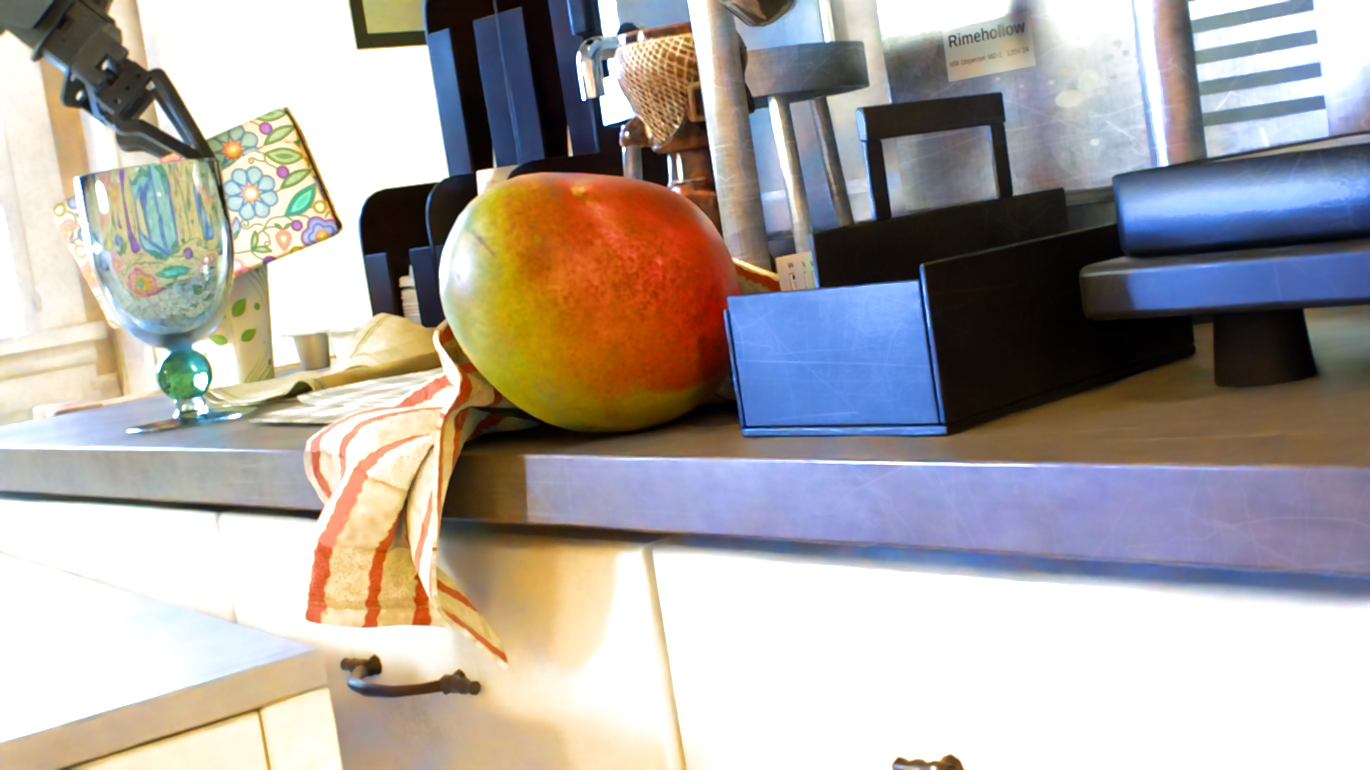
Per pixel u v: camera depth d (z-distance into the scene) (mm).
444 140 1561
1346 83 730
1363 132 715
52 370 2536
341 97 2691
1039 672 581
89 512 1128
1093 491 516
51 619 848
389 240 1518
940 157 1160
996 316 623
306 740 696
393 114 2754
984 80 1123
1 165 2498
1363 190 544
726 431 696
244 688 681
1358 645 496
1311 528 466
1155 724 551
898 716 632
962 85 1136
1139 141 1048
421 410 806
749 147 1036
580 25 1201
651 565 727
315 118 2659
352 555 774
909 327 604
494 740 828
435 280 1430
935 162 1164
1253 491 477
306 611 766
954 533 558
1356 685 498
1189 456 500
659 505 662
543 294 668
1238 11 986
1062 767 581
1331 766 509
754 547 685
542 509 717
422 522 761
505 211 668
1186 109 813
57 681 712
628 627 738
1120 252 682
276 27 2619
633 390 693
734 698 696
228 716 679
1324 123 962
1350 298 543
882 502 578
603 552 743
